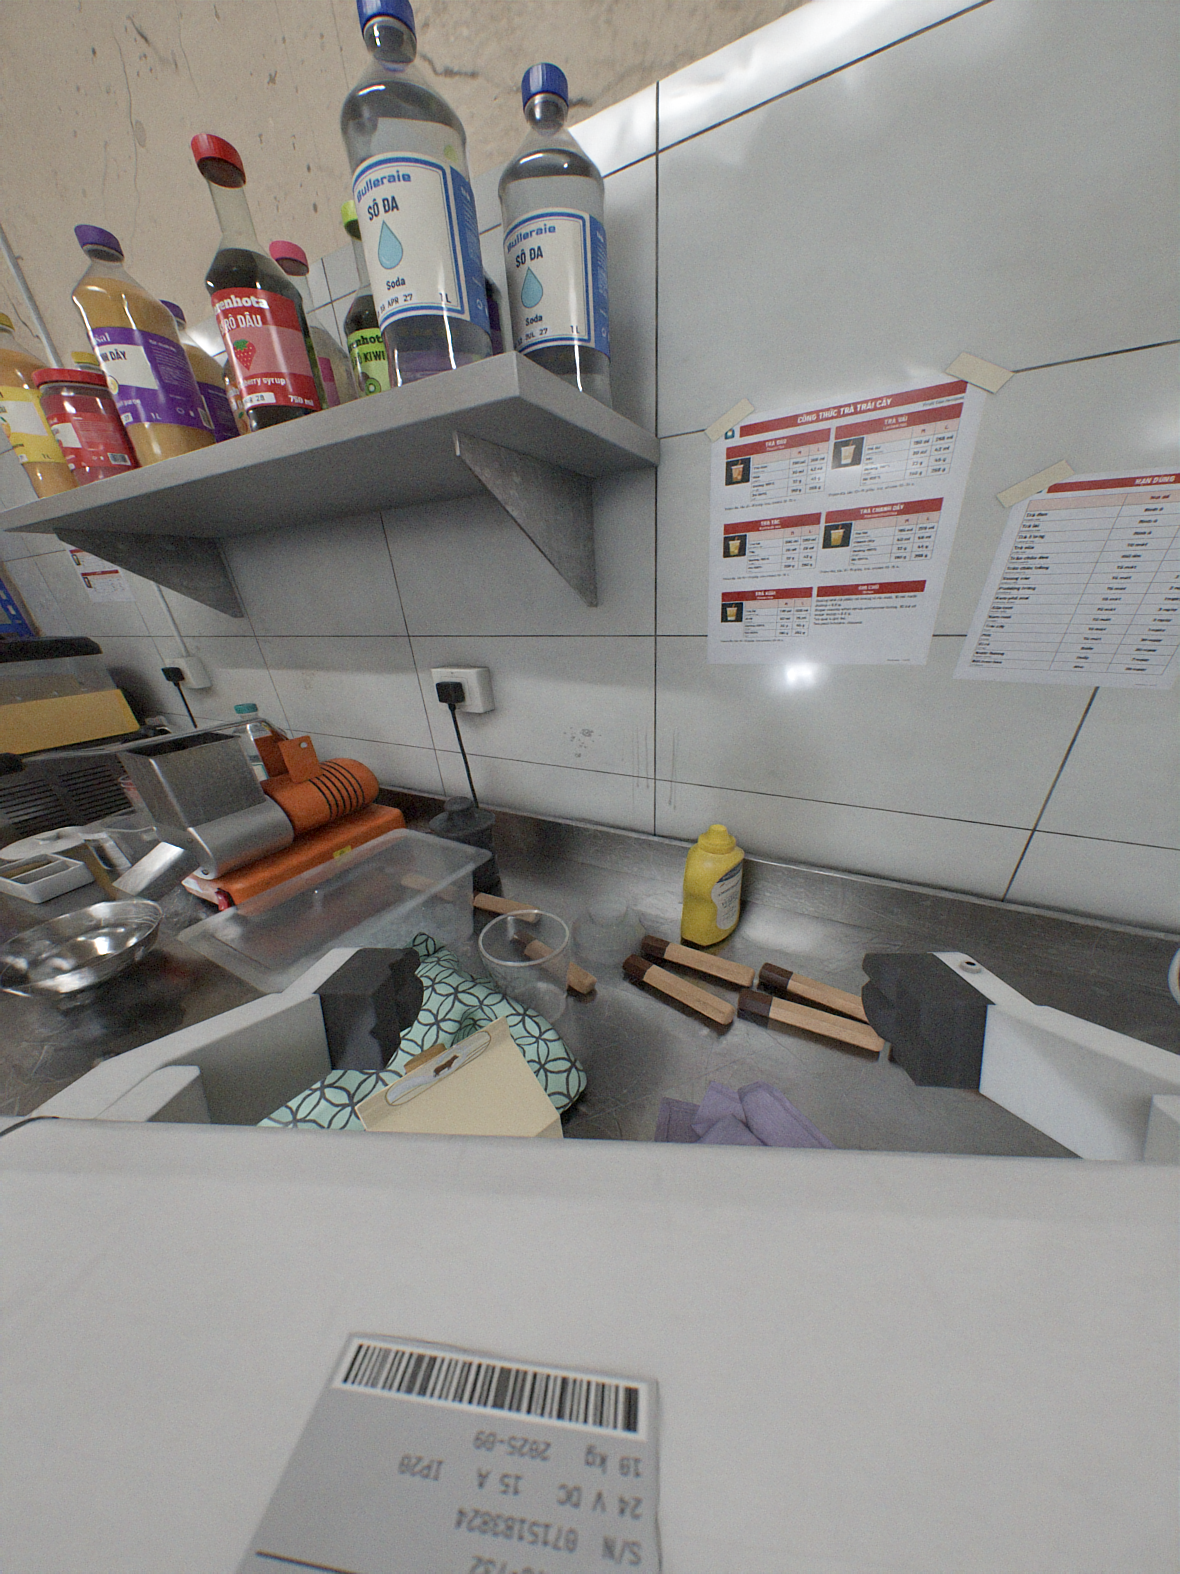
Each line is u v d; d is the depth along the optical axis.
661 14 0.384
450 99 0.466
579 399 0.381
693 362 0.469
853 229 0.386
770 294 0.424
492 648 0.728
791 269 0.411
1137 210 0.326
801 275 0.410
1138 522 0.387
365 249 0.360
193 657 1.111
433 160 0.329
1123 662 0.427
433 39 0.452
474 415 0.355
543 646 0.686
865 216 0.380
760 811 0.649
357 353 0.503
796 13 0.353
